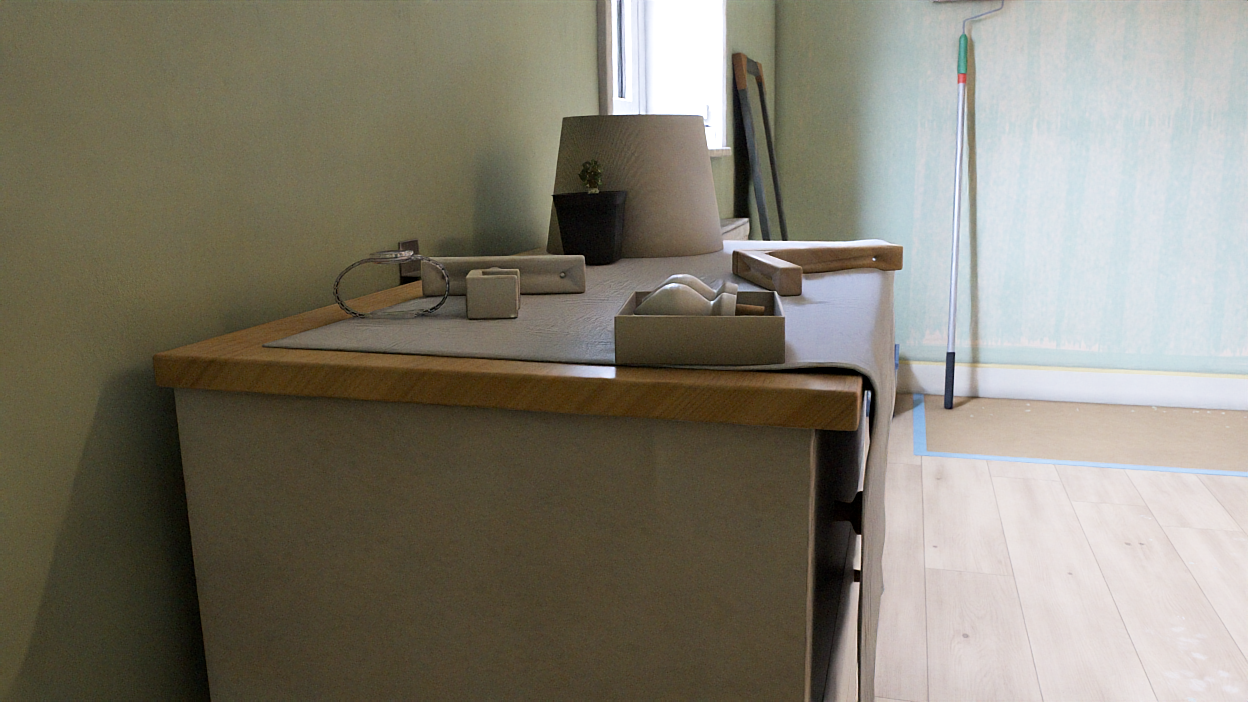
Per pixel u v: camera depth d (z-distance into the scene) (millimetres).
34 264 562
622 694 574
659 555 549
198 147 690
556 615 576
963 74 3303
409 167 986
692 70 2548
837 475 728
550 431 553
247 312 750
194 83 683
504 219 1224
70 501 593
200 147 692
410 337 642
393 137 953
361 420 589
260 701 657
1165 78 3196
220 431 621
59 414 583
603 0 1539
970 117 3395
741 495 528
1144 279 3334
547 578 573
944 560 2162
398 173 965
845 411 490
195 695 708
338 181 864
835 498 716
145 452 652
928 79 3411
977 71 3360
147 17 637
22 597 561
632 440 540
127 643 642
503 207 1219
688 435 530
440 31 1038
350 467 598
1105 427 3142
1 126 536
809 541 522
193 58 681
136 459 645
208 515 638
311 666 638
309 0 810
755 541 531
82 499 602
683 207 1098
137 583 649
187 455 633
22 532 560
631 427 539
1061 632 1828
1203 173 3218
